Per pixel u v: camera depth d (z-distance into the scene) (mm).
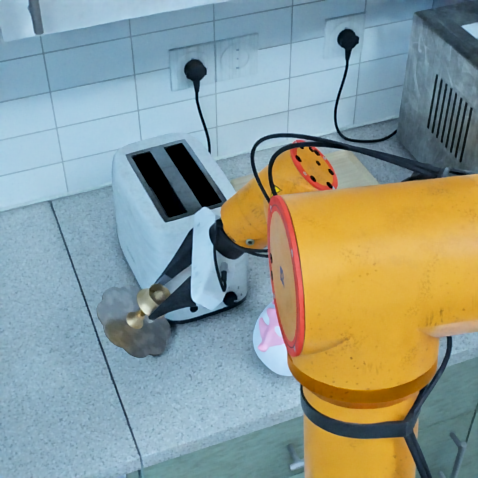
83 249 1492
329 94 1691
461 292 573
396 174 1649
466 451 1589
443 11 1534
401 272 563
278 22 1539
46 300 1401
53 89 1454
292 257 563
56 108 1480
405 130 1673
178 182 1326
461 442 1485
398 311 571
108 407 1242
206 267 1108
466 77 1426
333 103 1710
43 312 1381
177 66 1507
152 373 1289
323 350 593
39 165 1542
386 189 598
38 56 1405
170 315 1341
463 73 1432
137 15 1075
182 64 1508
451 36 1467
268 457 1336
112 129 1551
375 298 564
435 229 571
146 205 1287
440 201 584
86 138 1543
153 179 1411
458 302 576
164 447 1191
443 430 1500
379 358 586
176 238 1245
